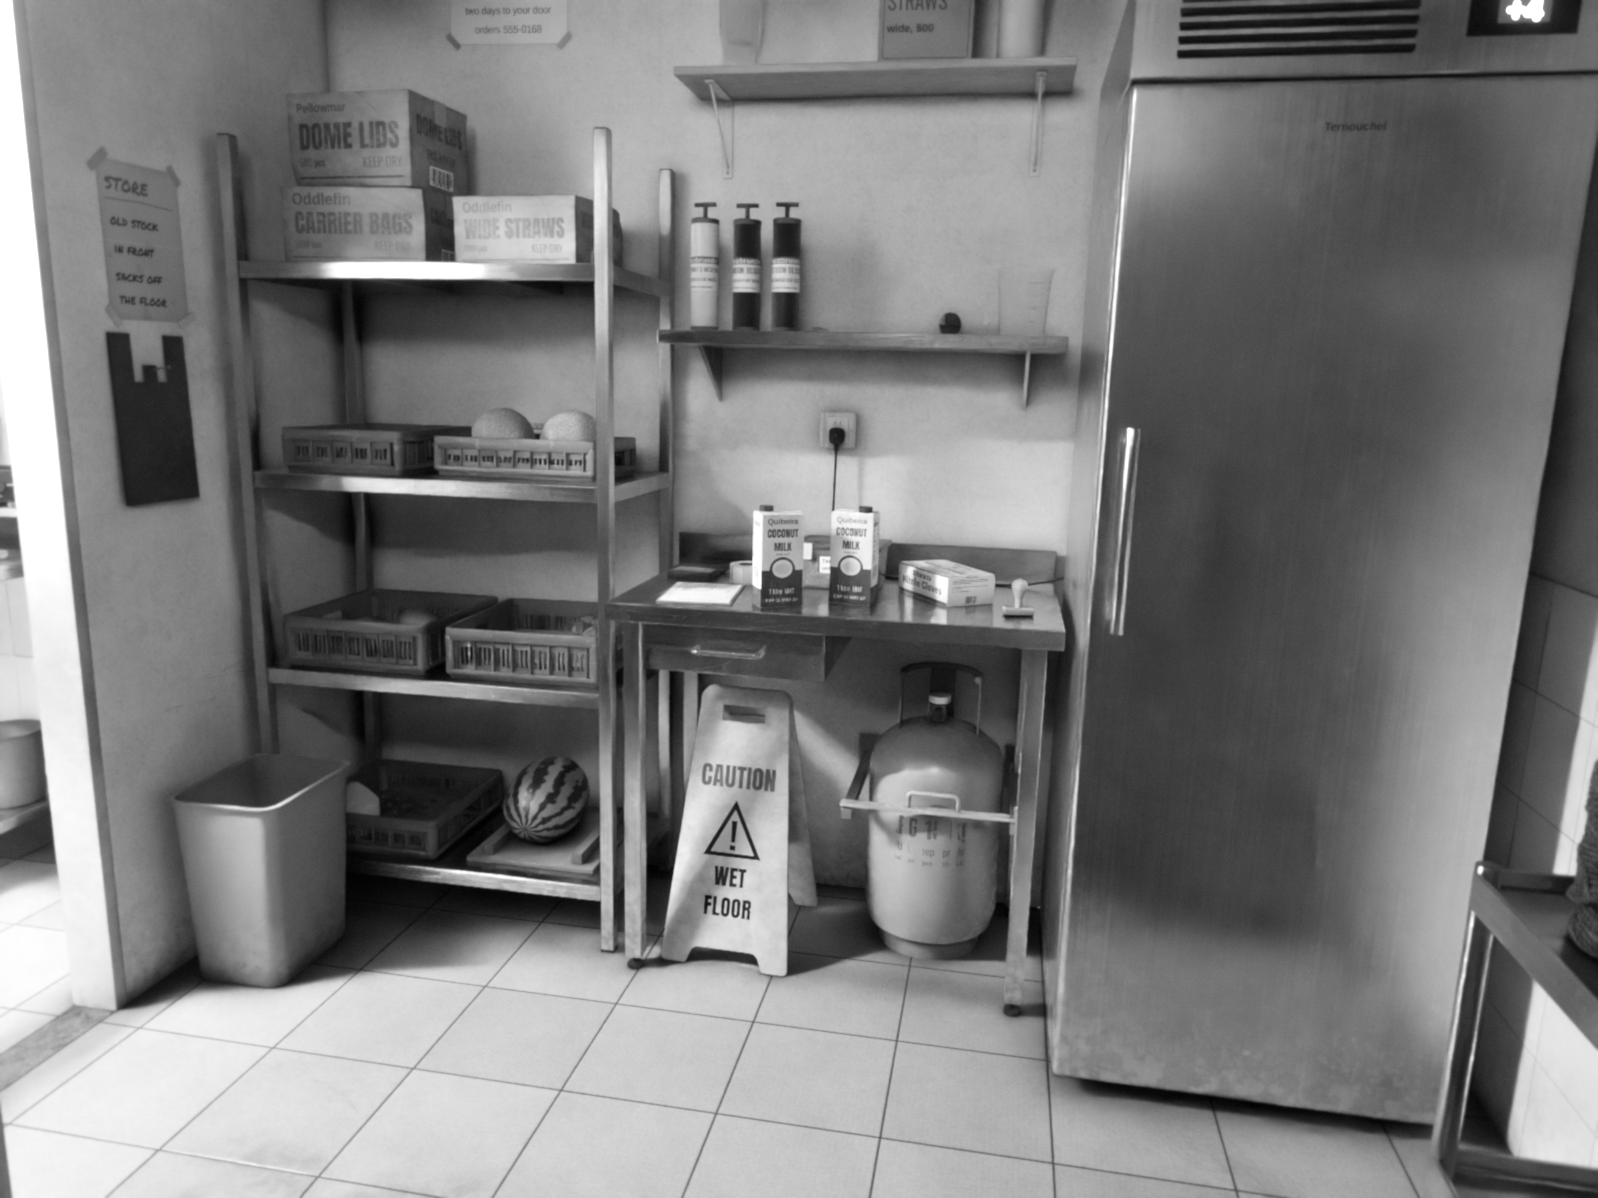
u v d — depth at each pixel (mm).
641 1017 2293
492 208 2378
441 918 2688
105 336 2134
